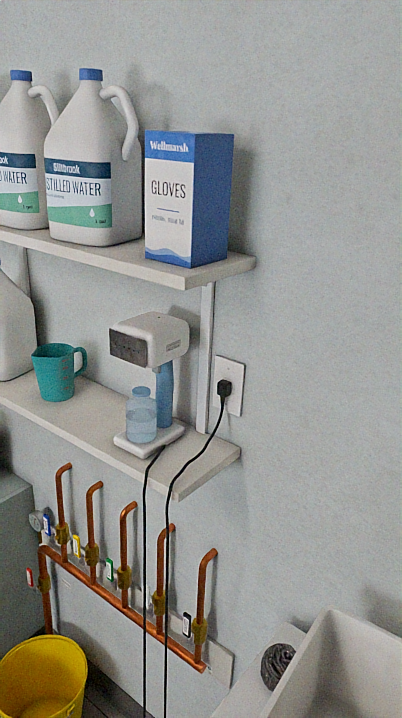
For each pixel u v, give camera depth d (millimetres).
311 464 1020
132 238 1027
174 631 1454
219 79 903
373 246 825
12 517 1704
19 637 1884
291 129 851
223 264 895
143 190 1079
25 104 1029
